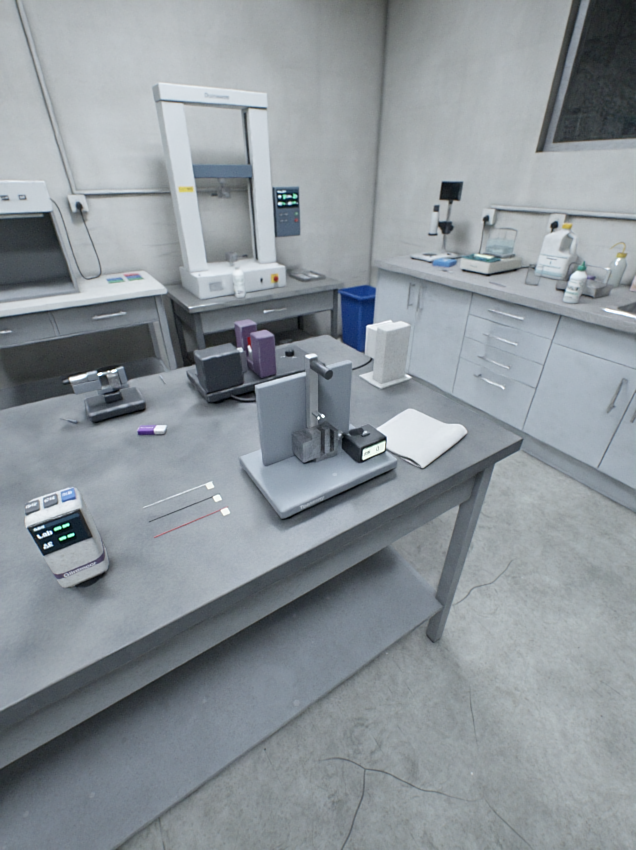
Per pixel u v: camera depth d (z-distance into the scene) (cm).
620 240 202.5
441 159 274.6
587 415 182.6
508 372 210.7
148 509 69.3
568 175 213.4
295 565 61.4
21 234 219.9
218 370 96.7
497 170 244.5
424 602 121.6
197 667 105.8
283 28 247.8
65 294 212.0
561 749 107.9
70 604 54.0
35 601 54.4
